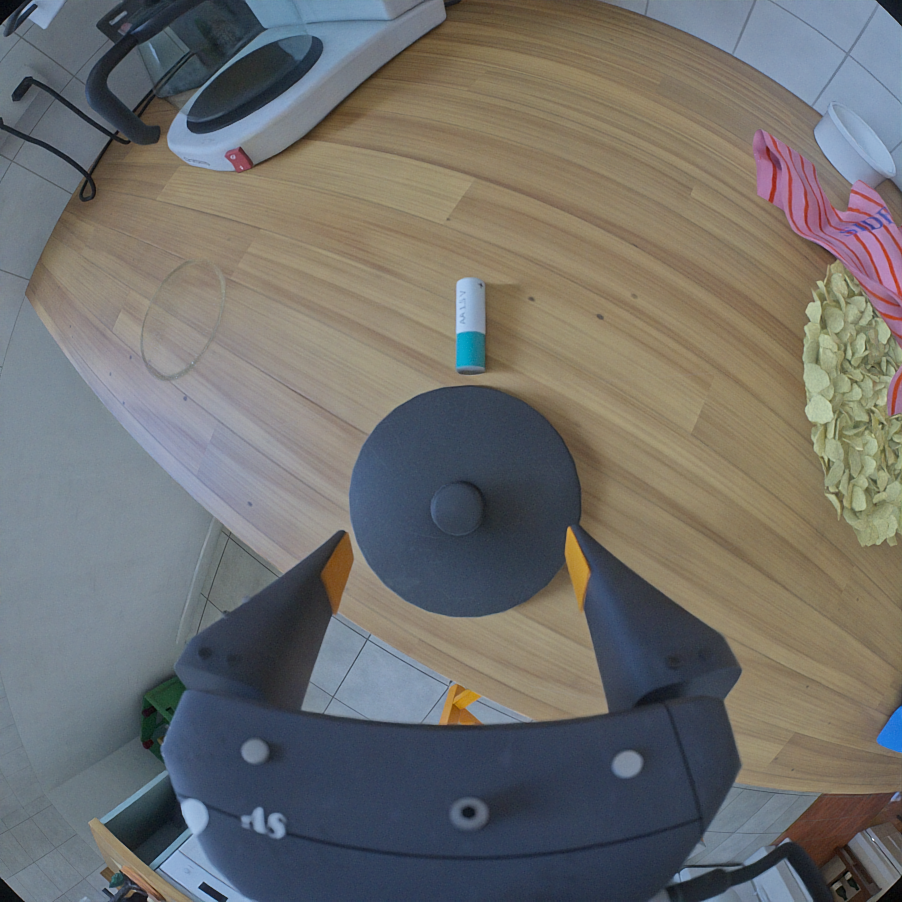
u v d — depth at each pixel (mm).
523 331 198
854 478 136
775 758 159
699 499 182
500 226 201
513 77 202
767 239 174
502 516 183
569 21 195
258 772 51
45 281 287
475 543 185
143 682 1036
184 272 235
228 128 192
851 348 138
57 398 468
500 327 199
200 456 226
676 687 71
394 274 209
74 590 635
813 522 168
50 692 546
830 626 160
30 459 441
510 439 184
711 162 180
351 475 209
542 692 191
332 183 218
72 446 542
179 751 51
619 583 109
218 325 227
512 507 183
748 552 175
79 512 609
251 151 207
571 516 180
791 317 172
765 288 176
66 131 216
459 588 186
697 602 179
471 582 185
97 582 718
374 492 194
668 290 186
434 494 188
